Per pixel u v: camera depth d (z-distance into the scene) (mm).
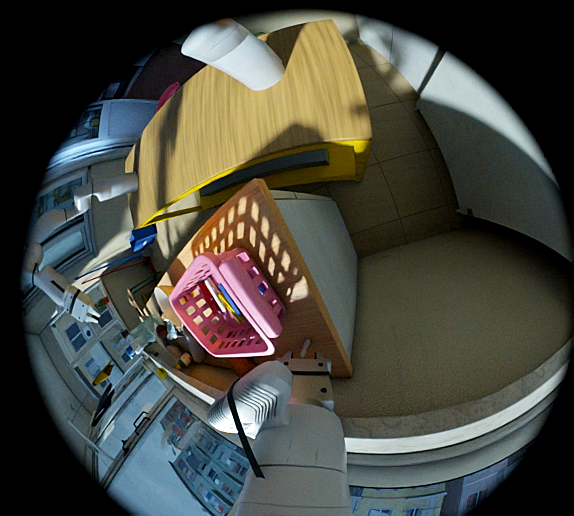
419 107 299
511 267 213
